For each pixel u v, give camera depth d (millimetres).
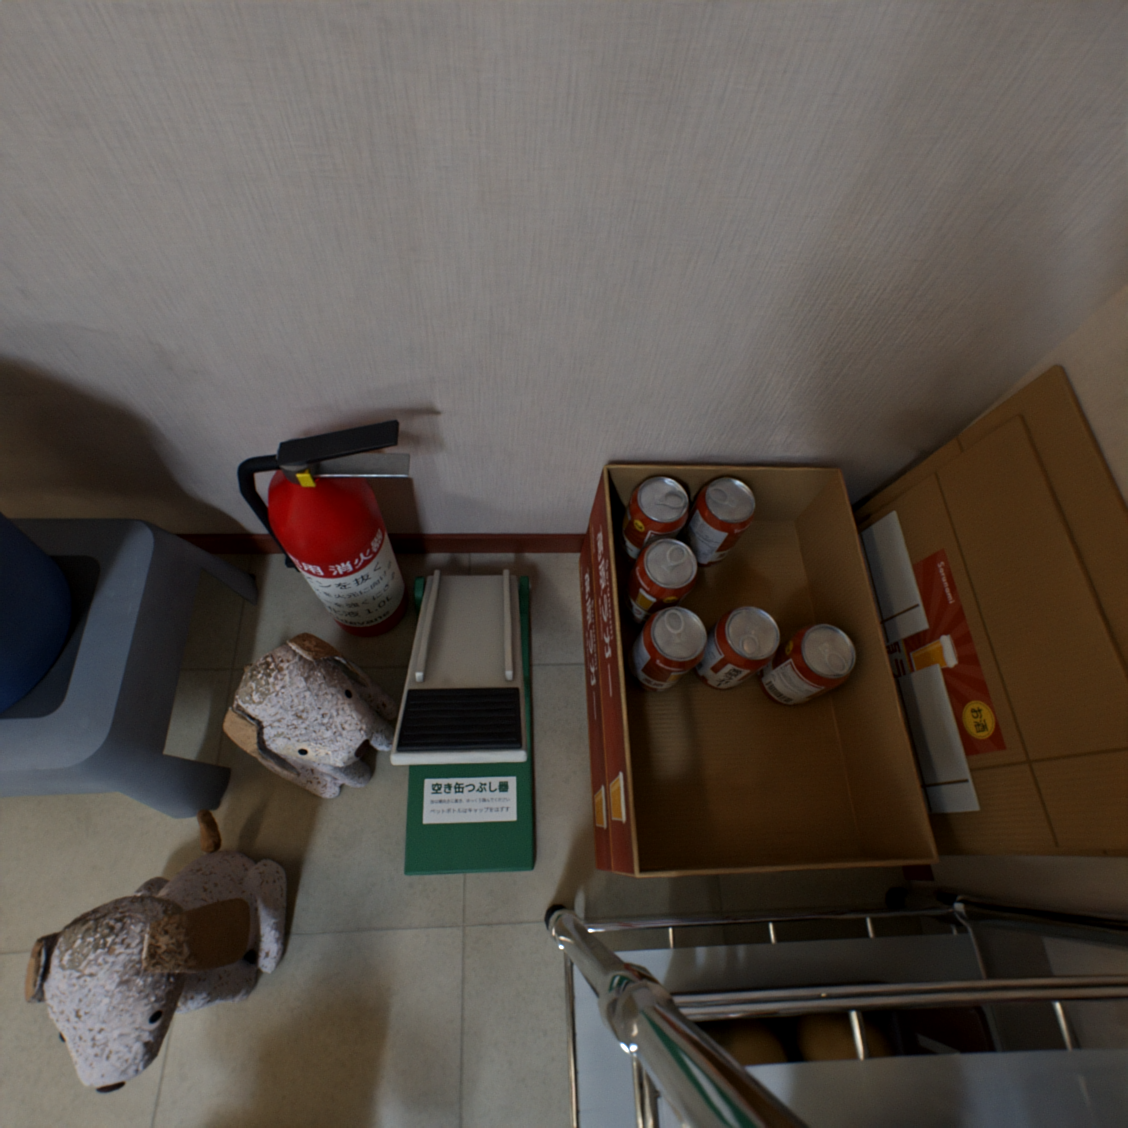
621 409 654
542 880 769
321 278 490
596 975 378
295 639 615
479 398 629
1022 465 596
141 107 375
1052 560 564
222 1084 669
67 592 633
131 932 509
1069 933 542
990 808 607
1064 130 409
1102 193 450
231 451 692
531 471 754
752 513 704
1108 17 355
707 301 526
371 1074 682
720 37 353
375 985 713
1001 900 658
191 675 833
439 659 698
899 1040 618
